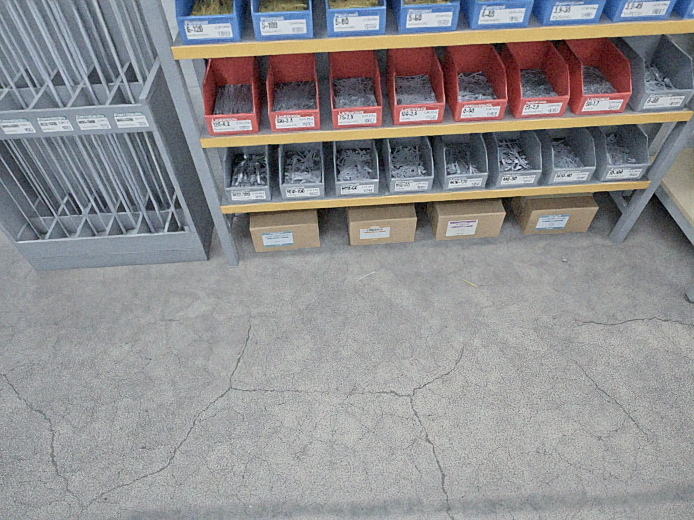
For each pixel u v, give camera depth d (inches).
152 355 64.22
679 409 57.54
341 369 62.15
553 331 65.13
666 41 59.14
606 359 62.16
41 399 60.43
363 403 59.02
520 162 66.08
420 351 63.61
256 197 64.13
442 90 55.10
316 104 59.91
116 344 65.49
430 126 56.29
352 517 50.70
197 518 51.00
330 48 48.31
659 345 63.32
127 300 70.41
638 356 62.33
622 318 66.23
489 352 63.26
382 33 48.18
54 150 70.36
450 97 58.07
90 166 64.56
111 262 73.99
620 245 75.14
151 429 57.52
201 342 65.36
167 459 55.14
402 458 54.57
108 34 52.53
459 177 63.59
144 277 73.24
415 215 72.90
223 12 49.60
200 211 72.58
